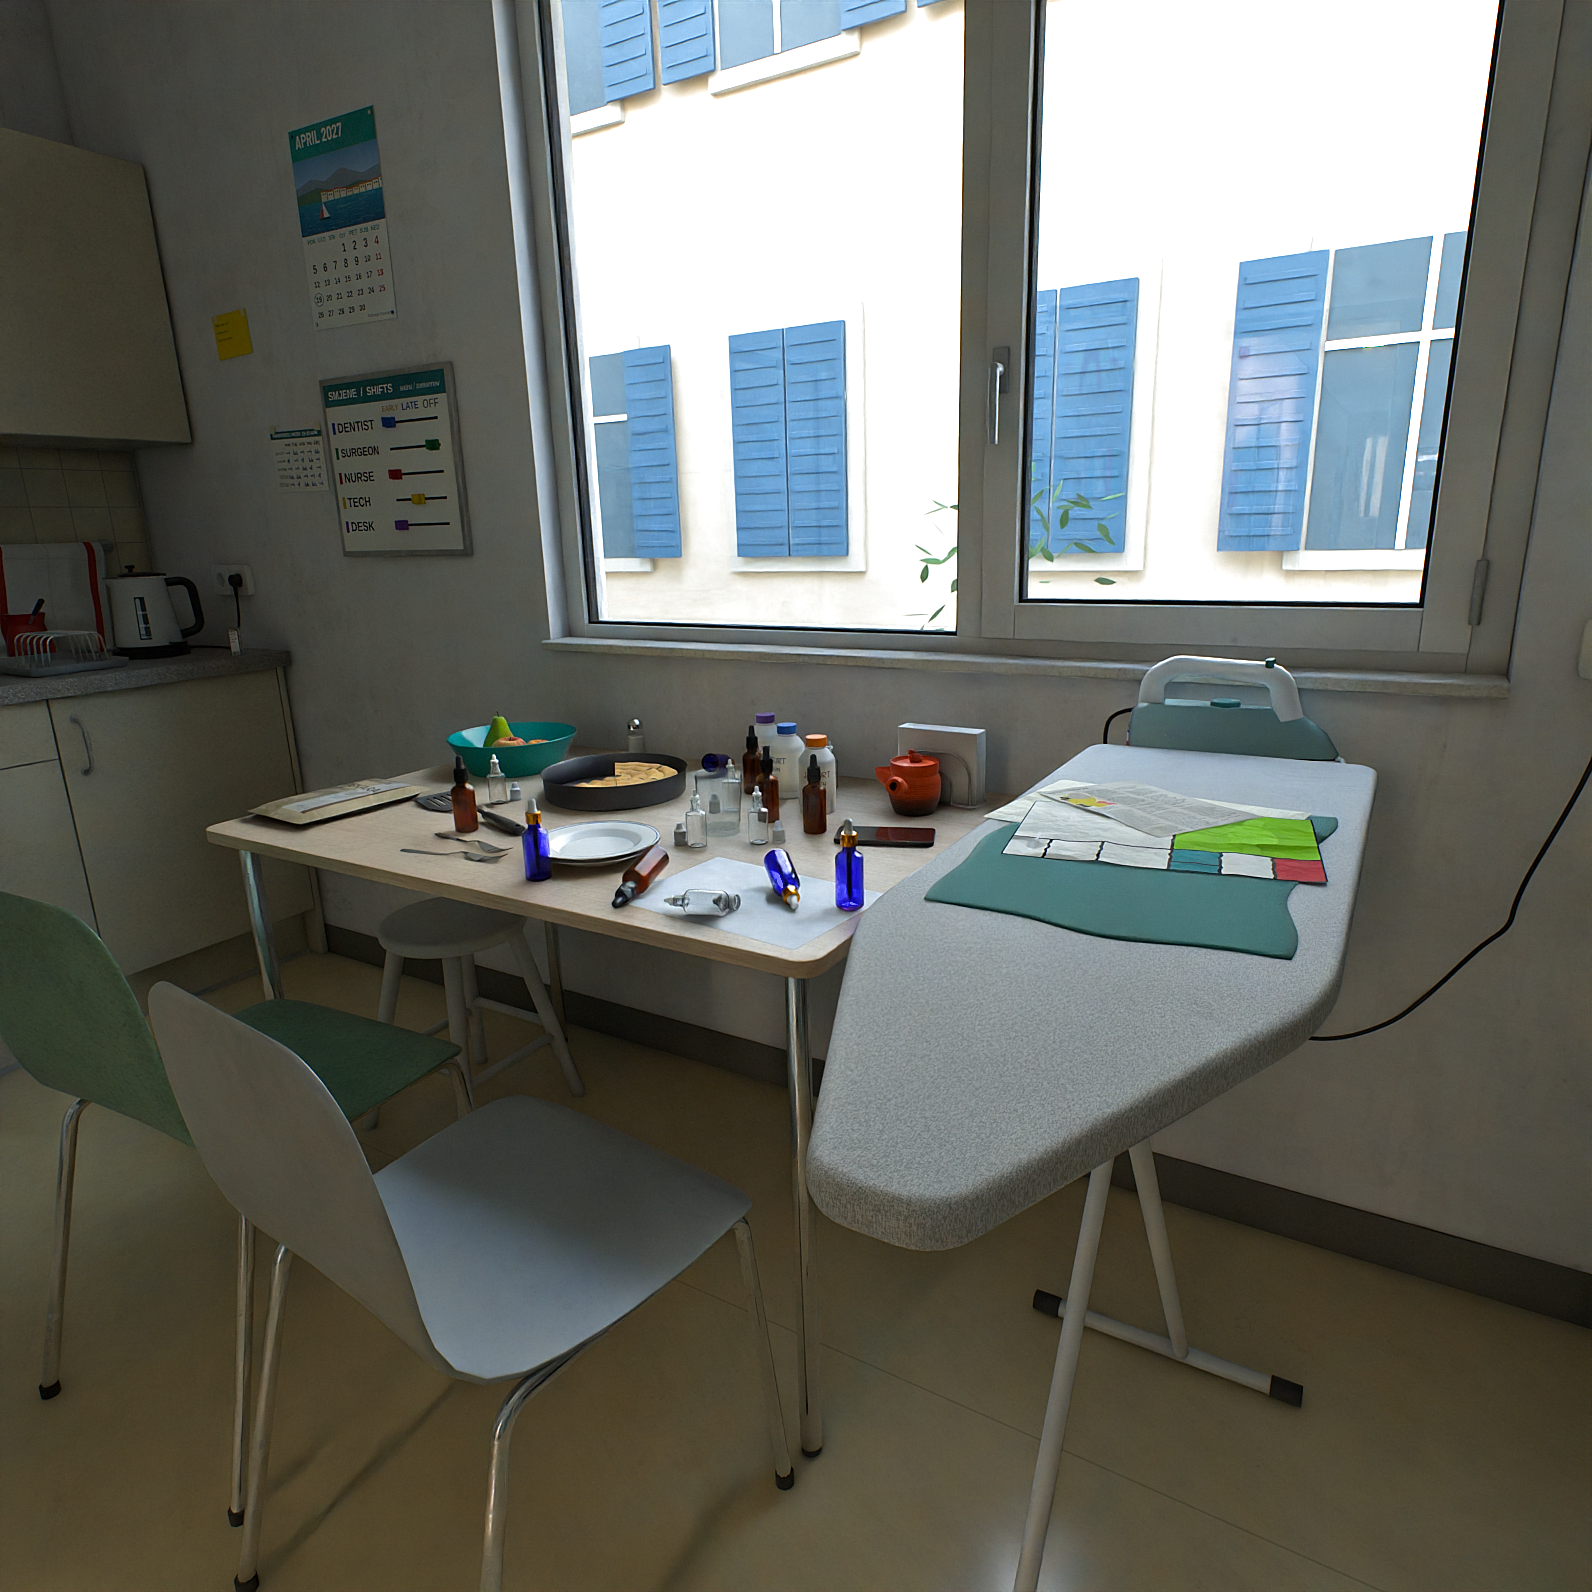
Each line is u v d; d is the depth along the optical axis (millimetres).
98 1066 1265
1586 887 1418
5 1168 2054
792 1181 1263
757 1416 1430
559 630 2330
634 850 1455
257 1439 1189
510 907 1357
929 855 1473
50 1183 2001
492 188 2096
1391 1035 1593
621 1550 1249
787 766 1779
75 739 2417
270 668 2810
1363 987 1597
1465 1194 1592
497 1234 1154
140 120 2614
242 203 2492
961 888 938
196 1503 1329
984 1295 1639
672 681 2159
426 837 1633
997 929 846
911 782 1643
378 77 2181
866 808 1724
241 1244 1283
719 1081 2291
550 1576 1221
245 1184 1017
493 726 2091
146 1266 1763
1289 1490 1302
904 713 1895
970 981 753
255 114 2397
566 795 1762
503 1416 937
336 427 2487
